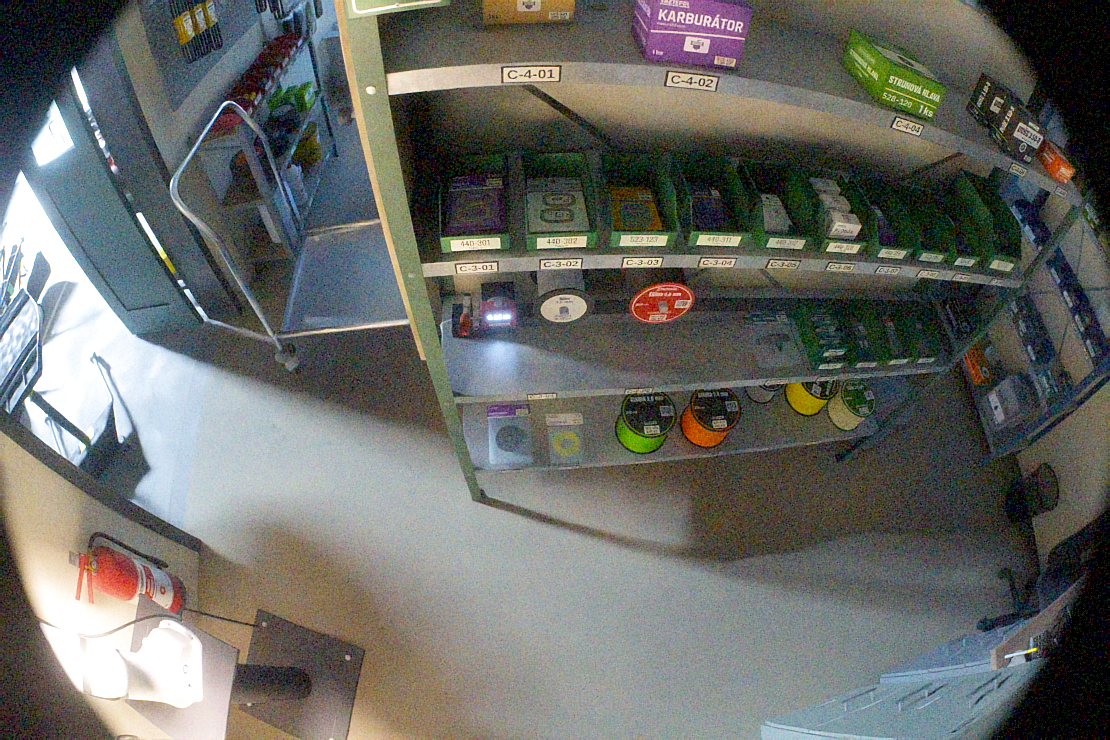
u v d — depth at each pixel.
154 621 0.837
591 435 1.666
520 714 1.465
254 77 1.734
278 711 1.360
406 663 1.532
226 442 1.889
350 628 1.576
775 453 1.976
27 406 1.849
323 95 2.429
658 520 1.834
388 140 0.581
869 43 0.528
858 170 1.009
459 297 1.315
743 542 1.794
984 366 2.006
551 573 1.726
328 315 1.888
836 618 1.629
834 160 0.988
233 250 2.113
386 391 2.048
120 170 1.319
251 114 1.654
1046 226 1.457
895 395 1.815
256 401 1.993
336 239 2.089
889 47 0.542
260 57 1.847
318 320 1.875
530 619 1.641
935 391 2.158
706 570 1.741
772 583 1.712
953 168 0.962
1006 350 2.068
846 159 0.982
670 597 1.691
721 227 0.860
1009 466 1.944
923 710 0.828
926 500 1.867
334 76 3.183
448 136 0.910
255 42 1.949
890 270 0.873
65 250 2.507
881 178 1.024
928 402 2.124
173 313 2.039
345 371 2.085
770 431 1.693
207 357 2.088
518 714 1.465
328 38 2.856
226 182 1.968
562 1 0.554
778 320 1.267
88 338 2.114
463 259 0.801
